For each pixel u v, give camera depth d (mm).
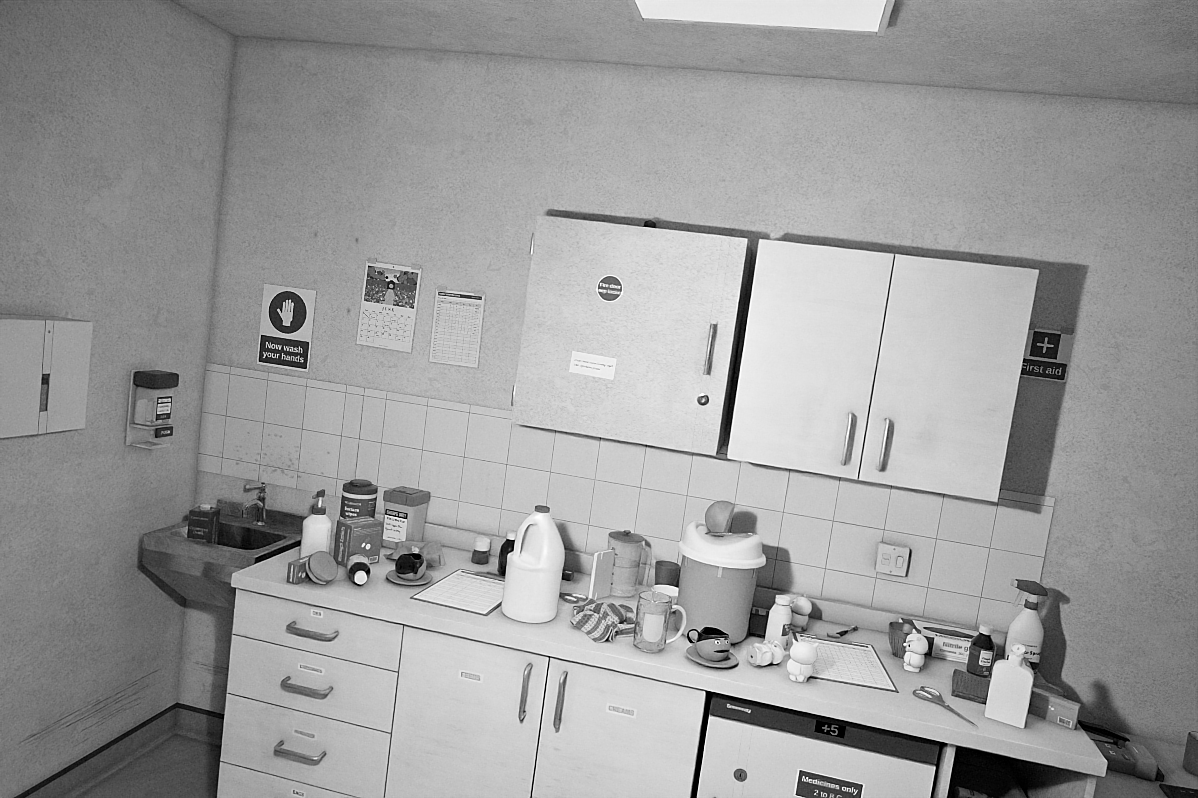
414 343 2812
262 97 2869
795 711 2043
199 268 2874
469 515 2805
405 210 2787
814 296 2221
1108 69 2115
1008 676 1971
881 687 2081
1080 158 2356
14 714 2406
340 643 2247
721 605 2204
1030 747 1878
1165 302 2335
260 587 2263
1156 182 2321
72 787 2663
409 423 2828
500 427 2761
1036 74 2217
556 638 2127
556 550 2211
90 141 2367
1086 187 2358
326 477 2906
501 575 2552
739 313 2395
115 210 2488
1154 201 2325
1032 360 2415
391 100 2772
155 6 2520
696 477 2637
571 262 2375
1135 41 1924
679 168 2590
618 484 2691
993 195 2409
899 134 2451
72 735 2631
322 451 2903
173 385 2700
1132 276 2348
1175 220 2317
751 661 2117
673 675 2039
